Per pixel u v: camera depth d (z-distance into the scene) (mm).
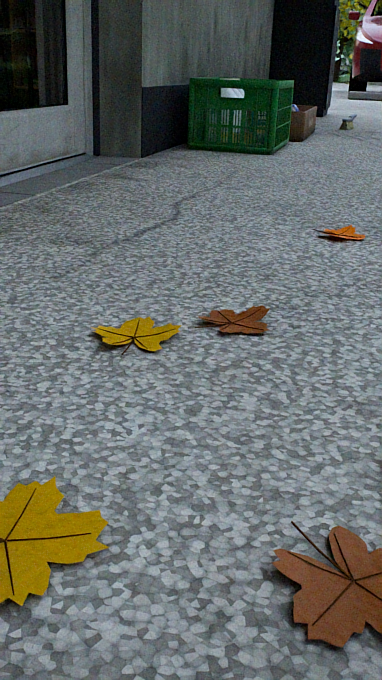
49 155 2093
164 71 2502
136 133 2347
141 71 2269
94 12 2240
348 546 471
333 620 408
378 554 465
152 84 2391
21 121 1902
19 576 431
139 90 2293
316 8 4550
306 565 448
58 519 481
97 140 2390
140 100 2304
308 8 4562
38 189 1726
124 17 2222
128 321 860
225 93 2713
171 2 2477
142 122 2328
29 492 507
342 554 462
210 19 3041
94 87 2327
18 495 506
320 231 1383
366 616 411
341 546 470
